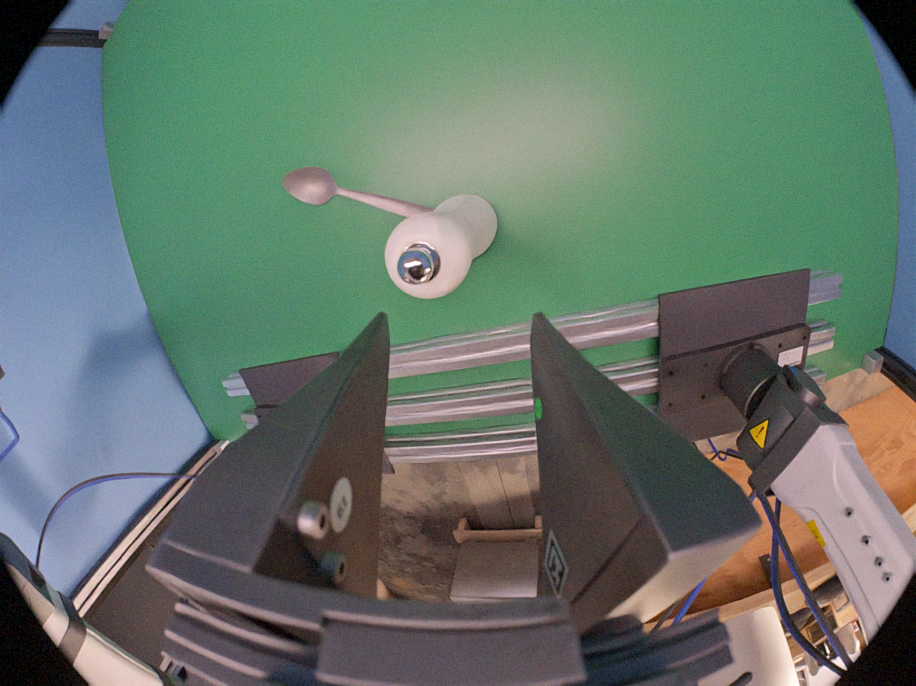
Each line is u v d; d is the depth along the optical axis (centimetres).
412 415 39.3
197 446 53.7
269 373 40.4
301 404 6.0
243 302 41.1
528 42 23.2
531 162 28.2
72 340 30.8
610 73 23.0
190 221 37.5
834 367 27.9
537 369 9.4
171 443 47.8
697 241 27.6
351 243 34.7
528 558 152.2
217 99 29.5
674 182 25.9
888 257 19.6
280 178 32.9
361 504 7.2
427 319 36.7
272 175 32.9
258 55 26.6
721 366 27.3
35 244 23.0
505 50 24.0
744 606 45.5
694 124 23.0
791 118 19.1
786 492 14.2
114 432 36.3
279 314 40.6
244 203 34.9
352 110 28.6
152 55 26.5
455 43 24.3
